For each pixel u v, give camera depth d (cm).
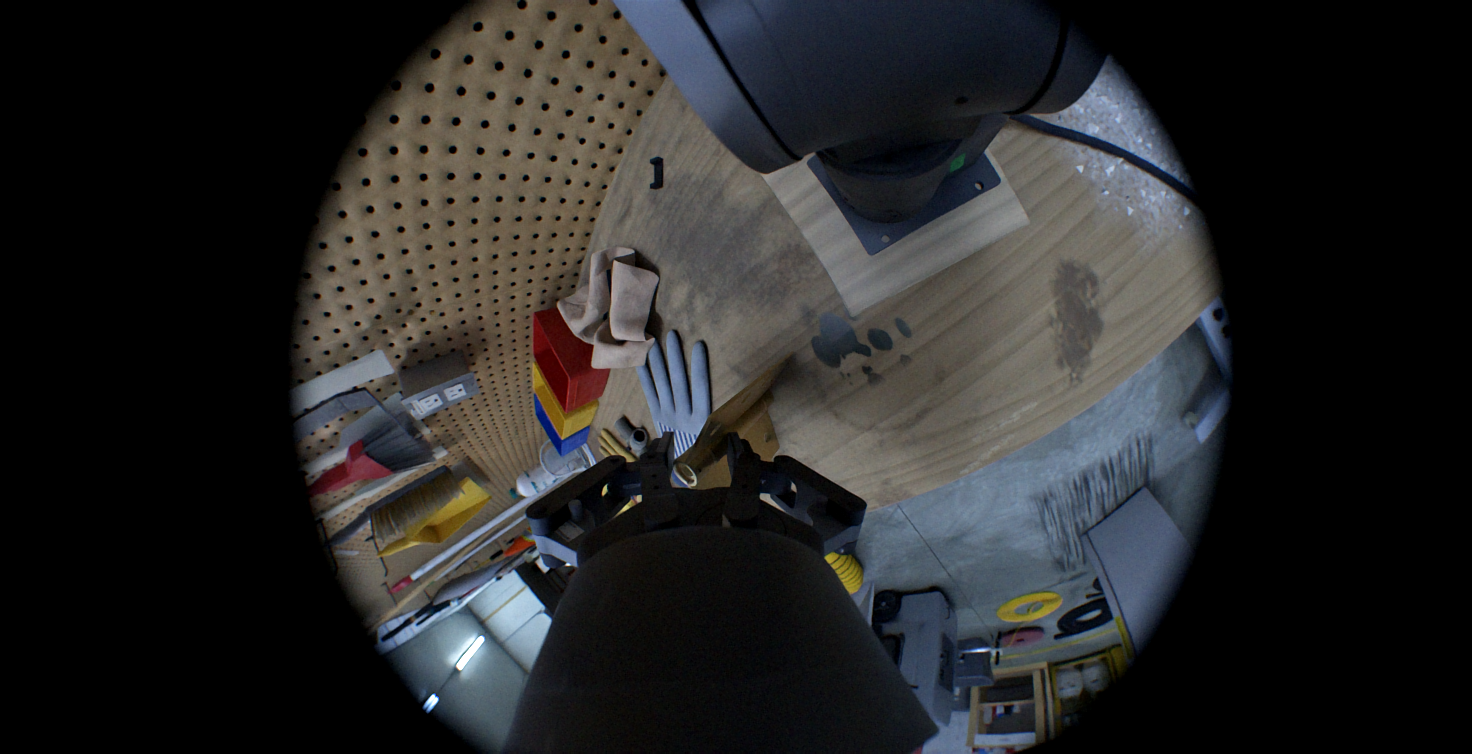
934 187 8.5
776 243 18.6
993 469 86.6
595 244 28.7
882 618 122.8
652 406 31.5
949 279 13.9
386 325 11.6
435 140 6.8
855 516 8.8
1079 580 66.7
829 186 14.1
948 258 12.8
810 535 7.6
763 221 18.3
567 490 8.1
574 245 28.6
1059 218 8.6
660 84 17.1
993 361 14.0
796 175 15.1
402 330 13.8
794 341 20.8
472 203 13.5
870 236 14.2
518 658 318.7
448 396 21.7
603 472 10.0
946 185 10.8
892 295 15.4
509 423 46.6
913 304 15.6
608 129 18.4
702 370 25.3
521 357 36.2
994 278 12.3
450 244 14.3
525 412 49.5
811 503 10.6
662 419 31.4
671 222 22.2
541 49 7.4
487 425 39.6
